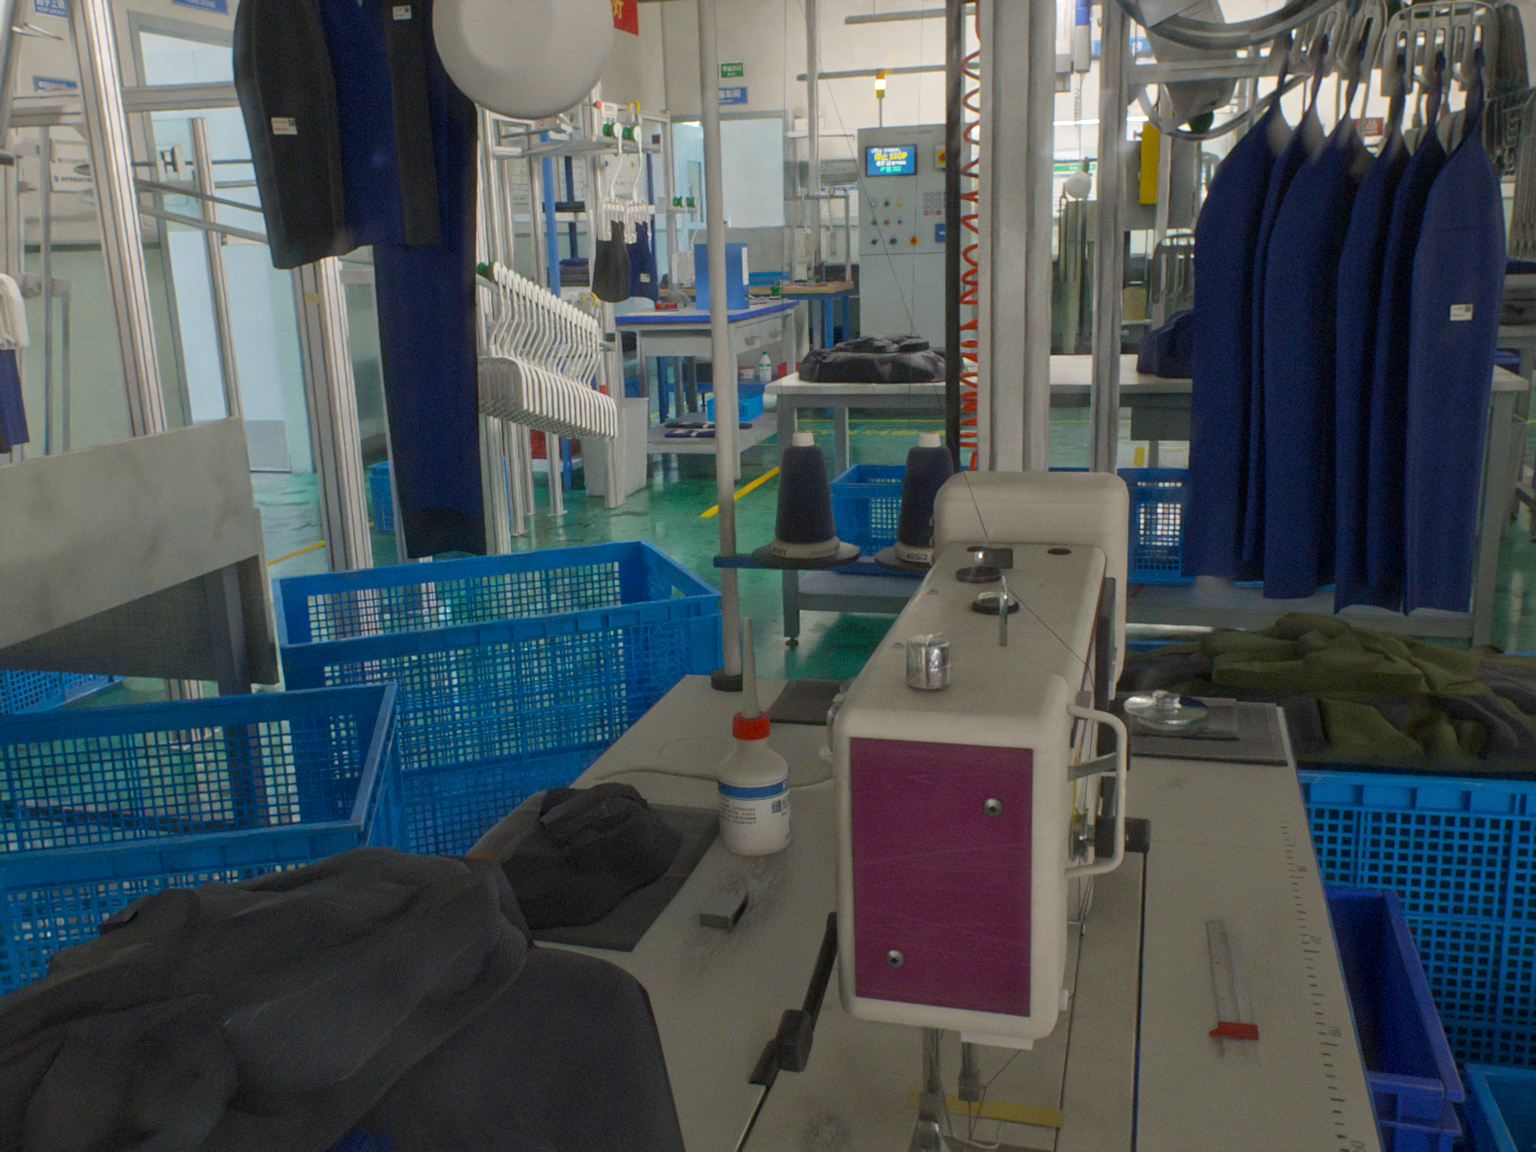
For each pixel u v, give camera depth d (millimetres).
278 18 2686
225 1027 436
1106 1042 757
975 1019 588
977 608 784
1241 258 2875
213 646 2490
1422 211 2805
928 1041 627
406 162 3085
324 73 2677
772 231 9414
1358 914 1651
